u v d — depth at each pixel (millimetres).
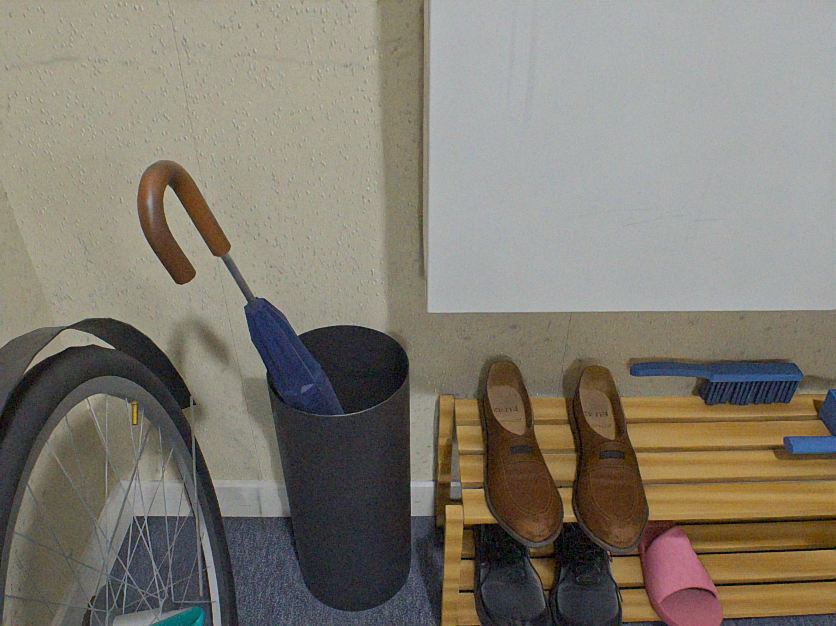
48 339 617
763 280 712
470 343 1035
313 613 1089
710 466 939
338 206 897
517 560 1023
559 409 1041
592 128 613
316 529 976
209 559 1004
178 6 748
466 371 1068
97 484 1137
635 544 812
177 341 1027
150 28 761
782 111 604
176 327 1012
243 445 1162
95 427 1134
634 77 586
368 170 868
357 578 1035
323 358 1020
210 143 844
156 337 1023
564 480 921
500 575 1015
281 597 1113
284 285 970
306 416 837
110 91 803
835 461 943
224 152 851
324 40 772
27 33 760
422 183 879
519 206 659
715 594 1010
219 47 775
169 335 1021
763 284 715
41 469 961
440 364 1059
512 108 602
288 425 869
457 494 1222
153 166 552
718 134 617
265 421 1128
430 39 567
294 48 777
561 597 1003
